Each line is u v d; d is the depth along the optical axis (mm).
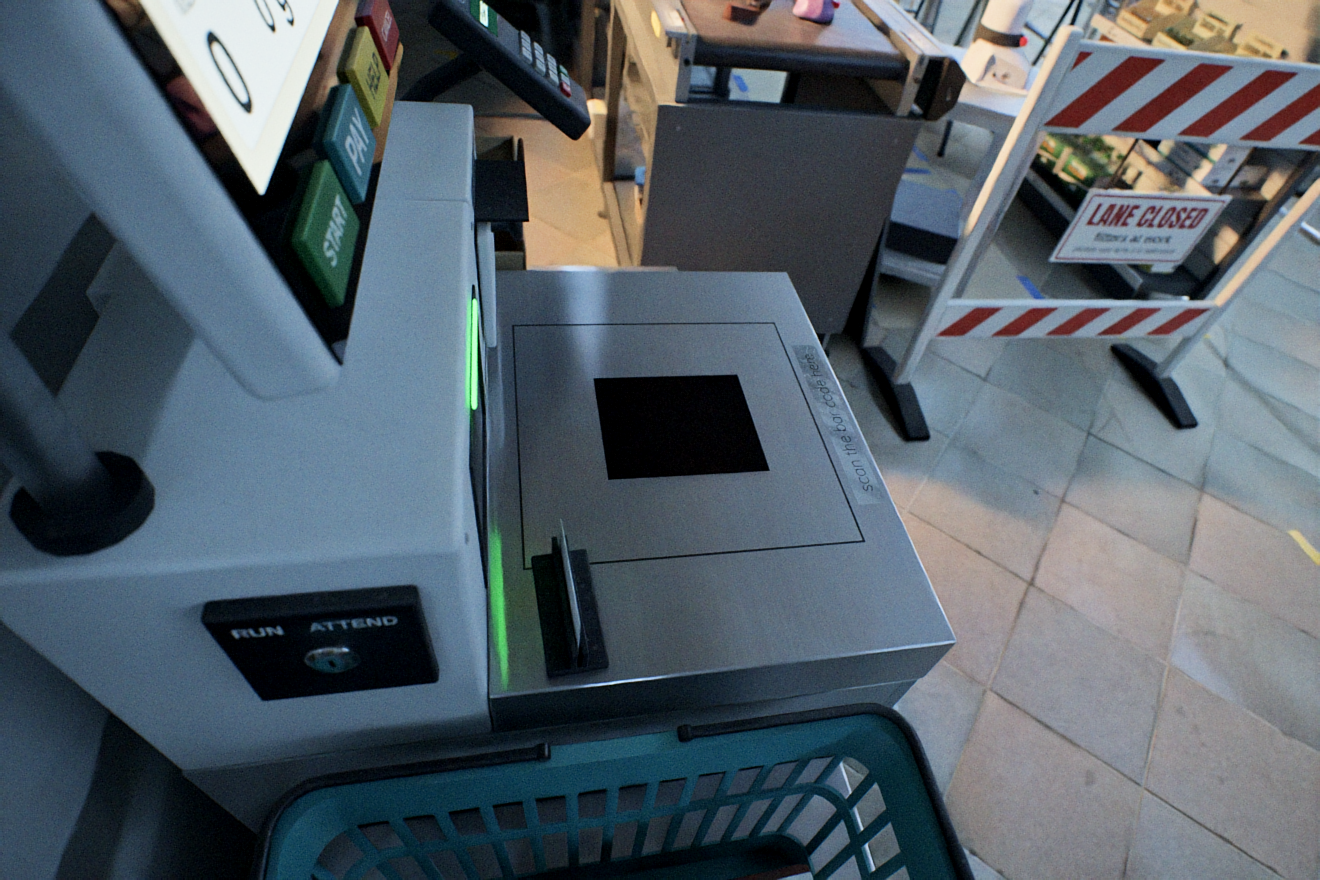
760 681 552
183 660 381
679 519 608
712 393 716
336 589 355
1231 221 2434
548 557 557
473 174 621
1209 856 1332
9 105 217
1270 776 1455
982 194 1619
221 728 450
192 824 665
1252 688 1590
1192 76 1465
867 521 634
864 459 684
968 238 1686
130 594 329
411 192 549
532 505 597
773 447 679
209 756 479
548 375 703
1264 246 1905
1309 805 1425
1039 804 1355
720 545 596
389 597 356
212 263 265
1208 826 1369
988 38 1942
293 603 347
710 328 786
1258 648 1666
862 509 643
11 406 268
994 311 1893
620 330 763
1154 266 2496
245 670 377
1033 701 1497
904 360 1987
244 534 335
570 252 2358
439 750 544
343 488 360
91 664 367
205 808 692
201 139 244
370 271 478
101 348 400
